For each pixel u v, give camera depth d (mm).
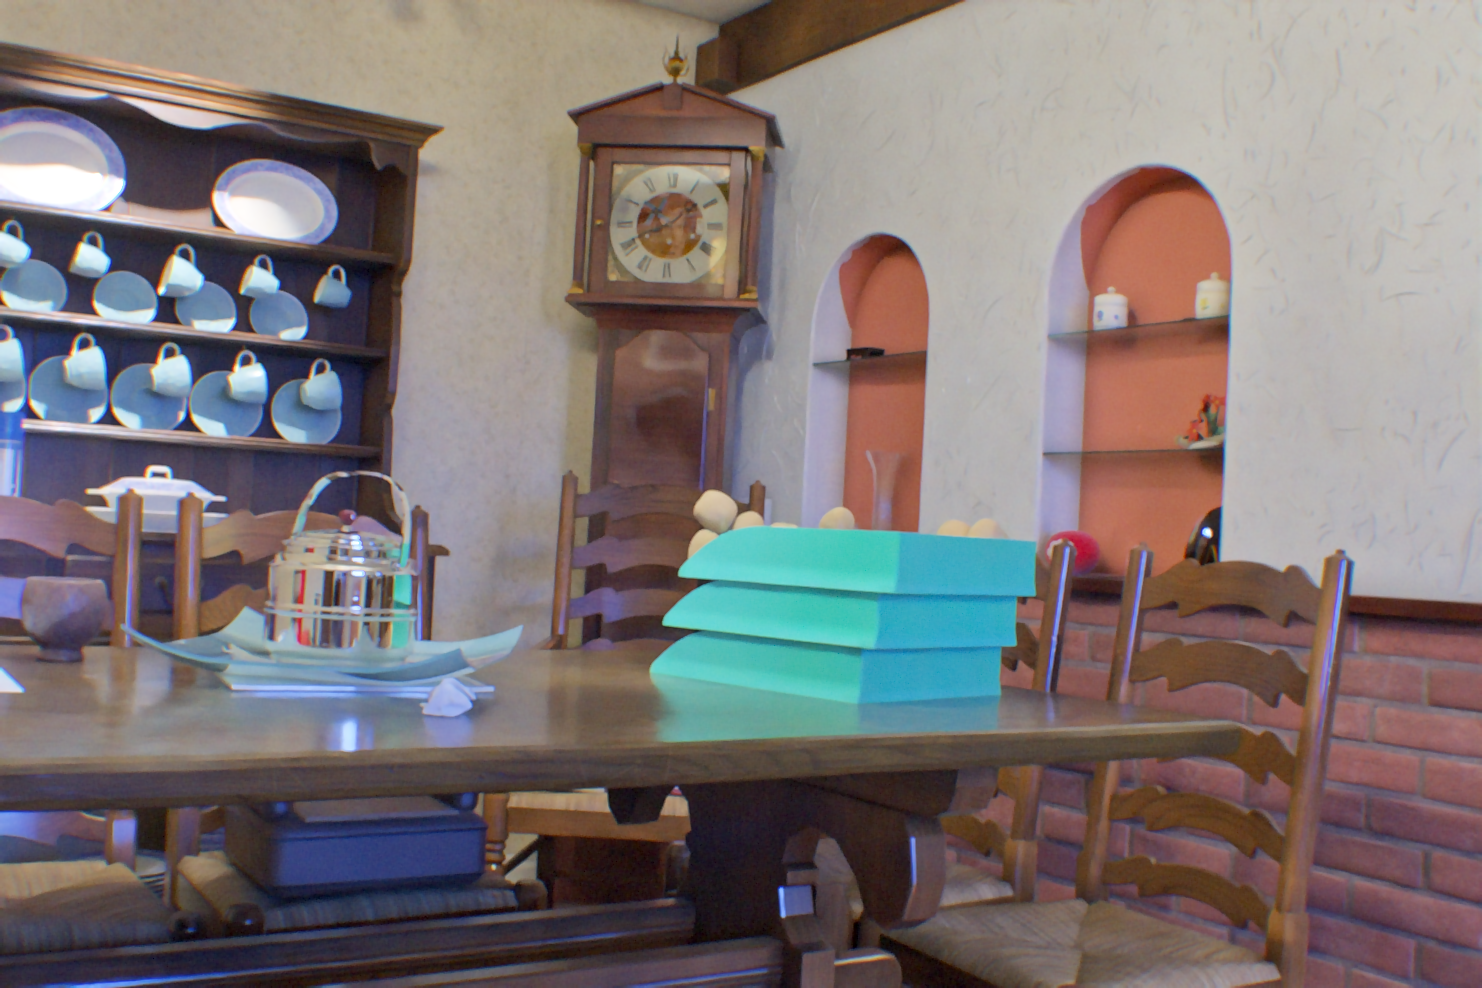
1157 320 2808
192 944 1501
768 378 3668
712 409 3426
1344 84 2352
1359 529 2294
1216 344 2689
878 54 3374
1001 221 3007
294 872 1807
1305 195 2406
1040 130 2927
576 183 3674
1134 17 2736
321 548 1485
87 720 1137
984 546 1665
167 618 2710
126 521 2014
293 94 3276
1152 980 1667
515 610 3597
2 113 2893
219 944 1508
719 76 3774
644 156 3418
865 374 3541
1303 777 1779
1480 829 2074
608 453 3451
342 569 1475
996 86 3040
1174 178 2784
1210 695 2482
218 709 1250
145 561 2679
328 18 3317
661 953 1580
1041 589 2225
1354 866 2238
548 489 3643
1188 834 2509
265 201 3197
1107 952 1828
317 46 3304
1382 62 2298
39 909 1732
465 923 1653
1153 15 2697
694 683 1709
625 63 3746
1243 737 1911
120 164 3011
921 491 3167
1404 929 2162
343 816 1852
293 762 1042
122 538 2010
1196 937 1860
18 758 950
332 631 1472
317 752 1059
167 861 2028
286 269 3242
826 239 3501
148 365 3071
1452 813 2110
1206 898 1918
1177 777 2530
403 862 1884
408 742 1128
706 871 1789
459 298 3506
